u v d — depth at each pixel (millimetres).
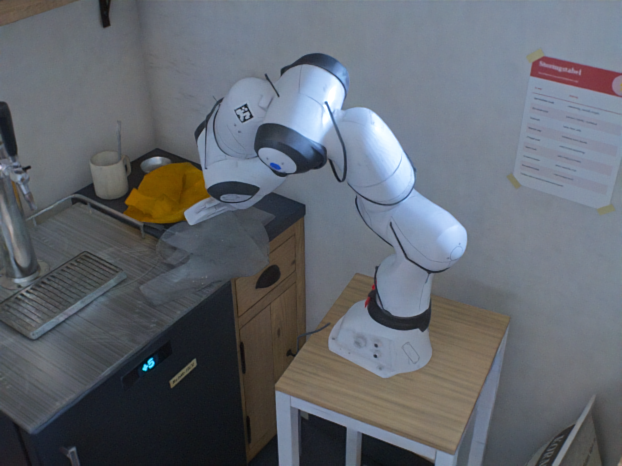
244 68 1994
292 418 1601
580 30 1420
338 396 1526
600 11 1382
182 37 2080
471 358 1609
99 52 2079
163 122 2309
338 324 1691
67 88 2031
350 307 1752
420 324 1529
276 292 2137
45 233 2007
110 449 1686
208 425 1998
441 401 1511
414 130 1759
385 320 1528
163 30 2113
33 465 1551
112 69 2137
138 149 2326
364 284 1822
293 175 2075
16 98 1913
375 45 1712
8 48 1847
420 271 1412
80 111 2093
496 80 1573
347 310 1744
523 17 1475
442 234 1340
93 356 1620
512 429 2031
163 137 2344
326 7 1744
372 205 1326
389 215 1410
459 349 1632
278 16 1842
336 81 1246
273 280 2049
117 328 1693
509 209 1704
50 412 1492
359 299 1776
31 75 1926
